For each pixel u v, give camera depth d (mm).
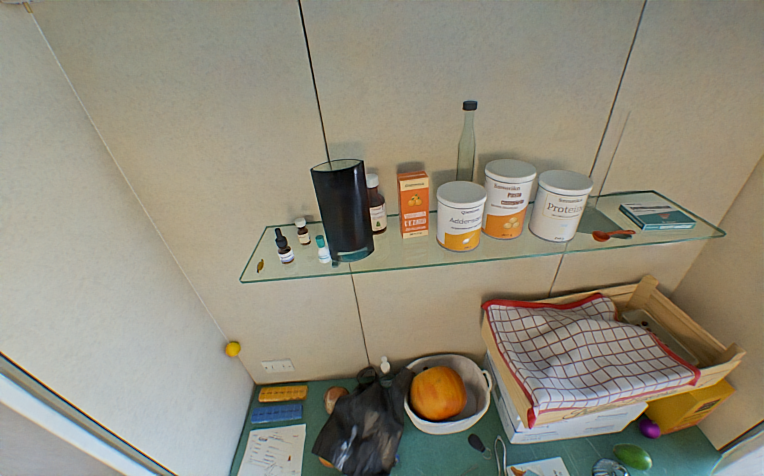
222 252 810
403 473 918
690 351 824
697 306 931
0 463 617
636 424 968
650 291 932
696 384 742
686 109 647
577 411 715
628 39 563
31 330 458
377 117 627
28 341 452
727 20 549
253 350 1072
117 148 633
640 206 672
